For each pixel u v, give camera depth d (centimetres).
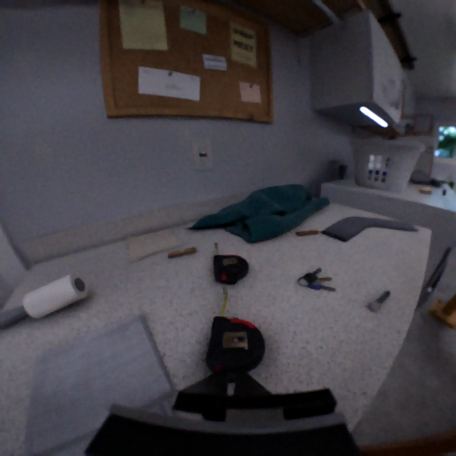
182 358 17.7
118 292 28.5
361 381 12.7
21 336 16.8
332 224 50.9
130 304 25.9
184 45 38.0
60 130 32.5
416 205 49.5
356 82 52.6
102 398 11.9
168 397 13.1
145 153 46.6
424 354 61.4
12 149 27.1
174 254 39.3
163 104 42.9
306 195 70.3
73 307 24.2
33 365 13.4
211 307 25.4
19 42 17.7
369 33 38.5
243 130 60.9
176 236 50.4
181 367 16.6
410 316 18.3
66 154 35.4
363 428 40.5
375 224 48.4
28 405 8.9
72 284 22.6
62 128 32.5
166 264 37.0
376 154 63.8
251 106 57.6
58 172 35.7
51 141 32.2
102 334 19.5
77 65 28.1
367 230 46.4
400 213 55.5
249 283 30.2
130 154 44.5
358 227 47.0
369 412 46.1
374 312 20.7
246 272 31.0
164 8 30.1
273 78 58.6
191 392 5.9
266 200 58.4
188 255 40.2
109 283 30.8
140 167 47.3
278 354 17.6
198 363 17.1
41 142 30.8
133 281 31.6
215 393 6.0
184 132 50.2
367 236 42.9
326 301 24.4
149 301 26.7
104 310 24.3
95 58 29.5
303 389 13.4
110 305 25.4
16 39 16.9
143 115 41.5
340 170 99.9
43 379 12.0
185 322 22.8
